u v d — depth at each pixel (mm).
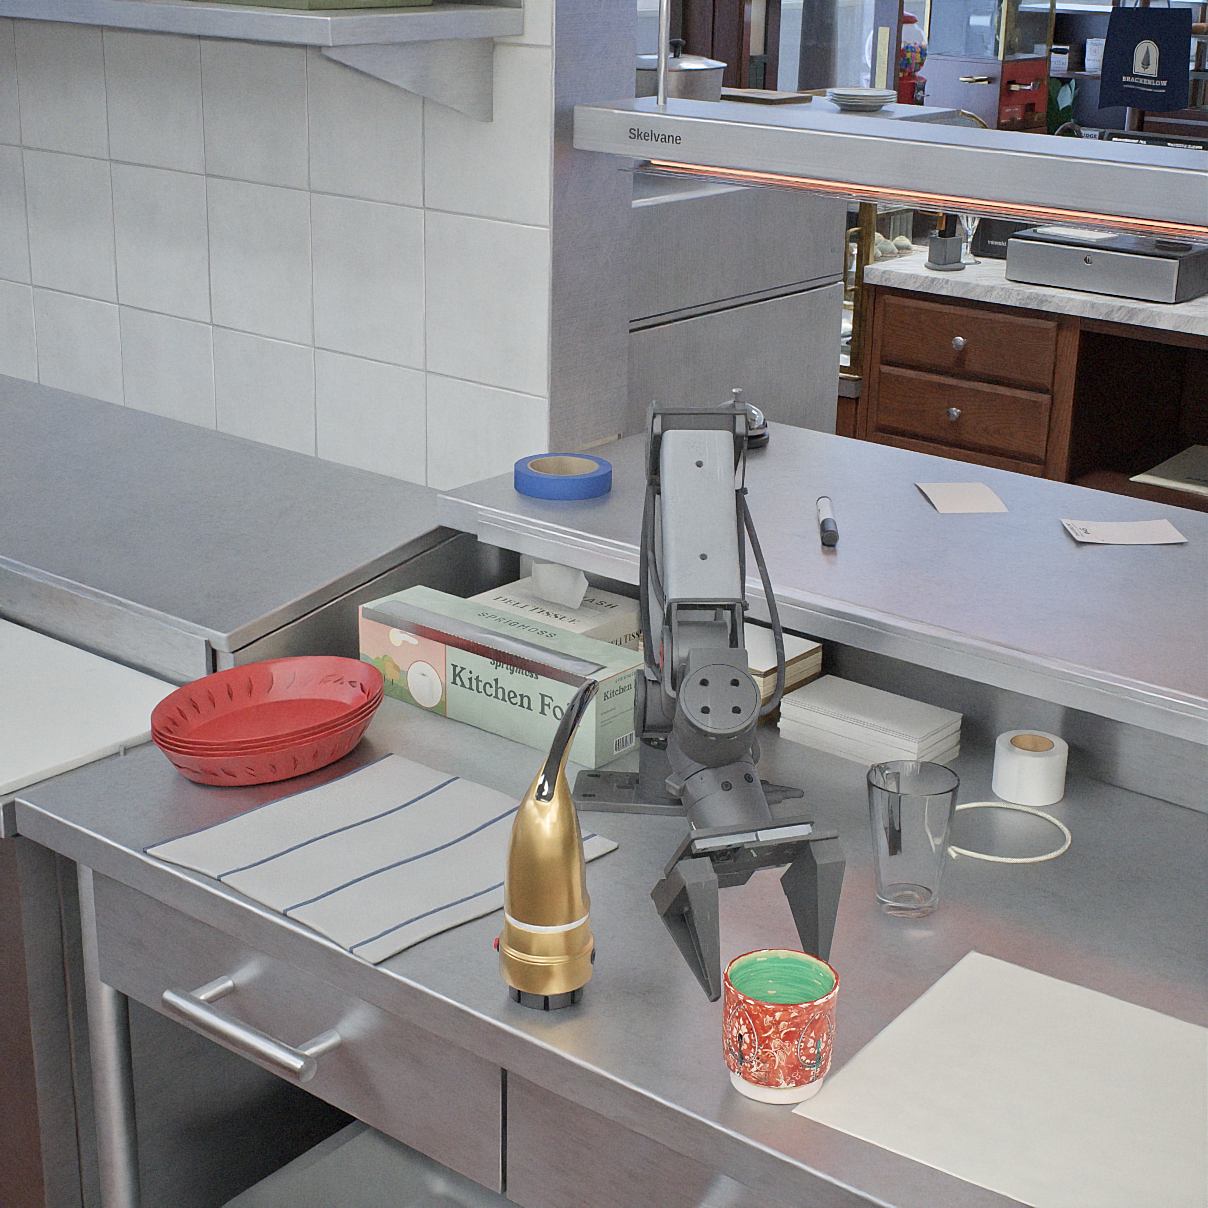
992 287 4599
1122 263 4455
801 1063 1473
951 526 2229
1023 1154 1438
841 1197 1405
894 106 5009
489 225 2427
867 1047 1567
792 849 1532
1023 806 1975
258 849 1855
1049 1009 1626
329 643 2284
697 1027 1590
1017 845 1905
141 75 2761
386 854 1853
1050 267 4566
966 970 1682
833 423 3199
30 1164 2147
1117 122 10973
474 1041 1613
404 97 2464
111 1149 2093
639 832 1915
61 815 1925
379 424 2633
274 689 2149
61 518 2486
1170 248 4434
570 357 2445
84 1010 2124
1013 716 2090
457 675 2142
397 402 2602
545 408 2442
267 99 2616
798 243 3009
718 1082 1517
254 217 2687
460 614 2195
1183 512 2297
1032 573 2080
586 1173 1610
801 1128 1463
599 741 2044
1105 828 1944
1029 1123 1474
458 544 2416
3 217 3040
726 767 1544
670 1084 1513
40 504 2532
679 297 2812
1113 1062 1554
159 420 2777
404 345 2568
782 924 1751
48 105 2905
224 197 2715
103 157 2856
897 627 1933
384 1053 1737
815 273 3062
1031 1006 1630
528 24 2314
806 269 3041
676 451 1695
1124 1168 1424
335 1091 1795
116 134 2825
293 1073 1724
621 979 1657
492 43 2350
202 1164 2316
